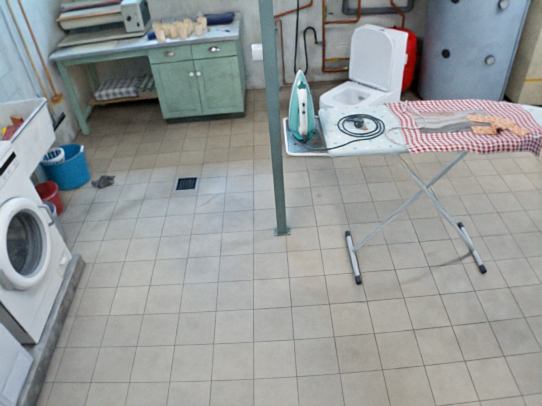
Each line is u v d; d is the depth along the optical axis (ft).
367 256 7.798
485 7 9.374
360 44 9.786
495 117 5.846
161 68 10.892
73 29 11.464
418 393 5.704
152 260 8.105
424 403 5.582
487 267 7.343
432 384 5.785
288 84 13.576
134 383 6.129
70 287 7.407
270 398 5.842
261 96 13.227
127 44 10.487
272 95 6.368
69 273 7.529
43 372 6.210
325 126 5.945
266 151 10.754
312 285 7.378
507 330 6.323
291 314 6.943
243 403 5.808
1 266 5.462
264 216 8.860
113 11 10.573
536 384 5.597
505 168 9.551
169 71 10.987
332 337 6.546
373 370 6.050
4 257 5.483
